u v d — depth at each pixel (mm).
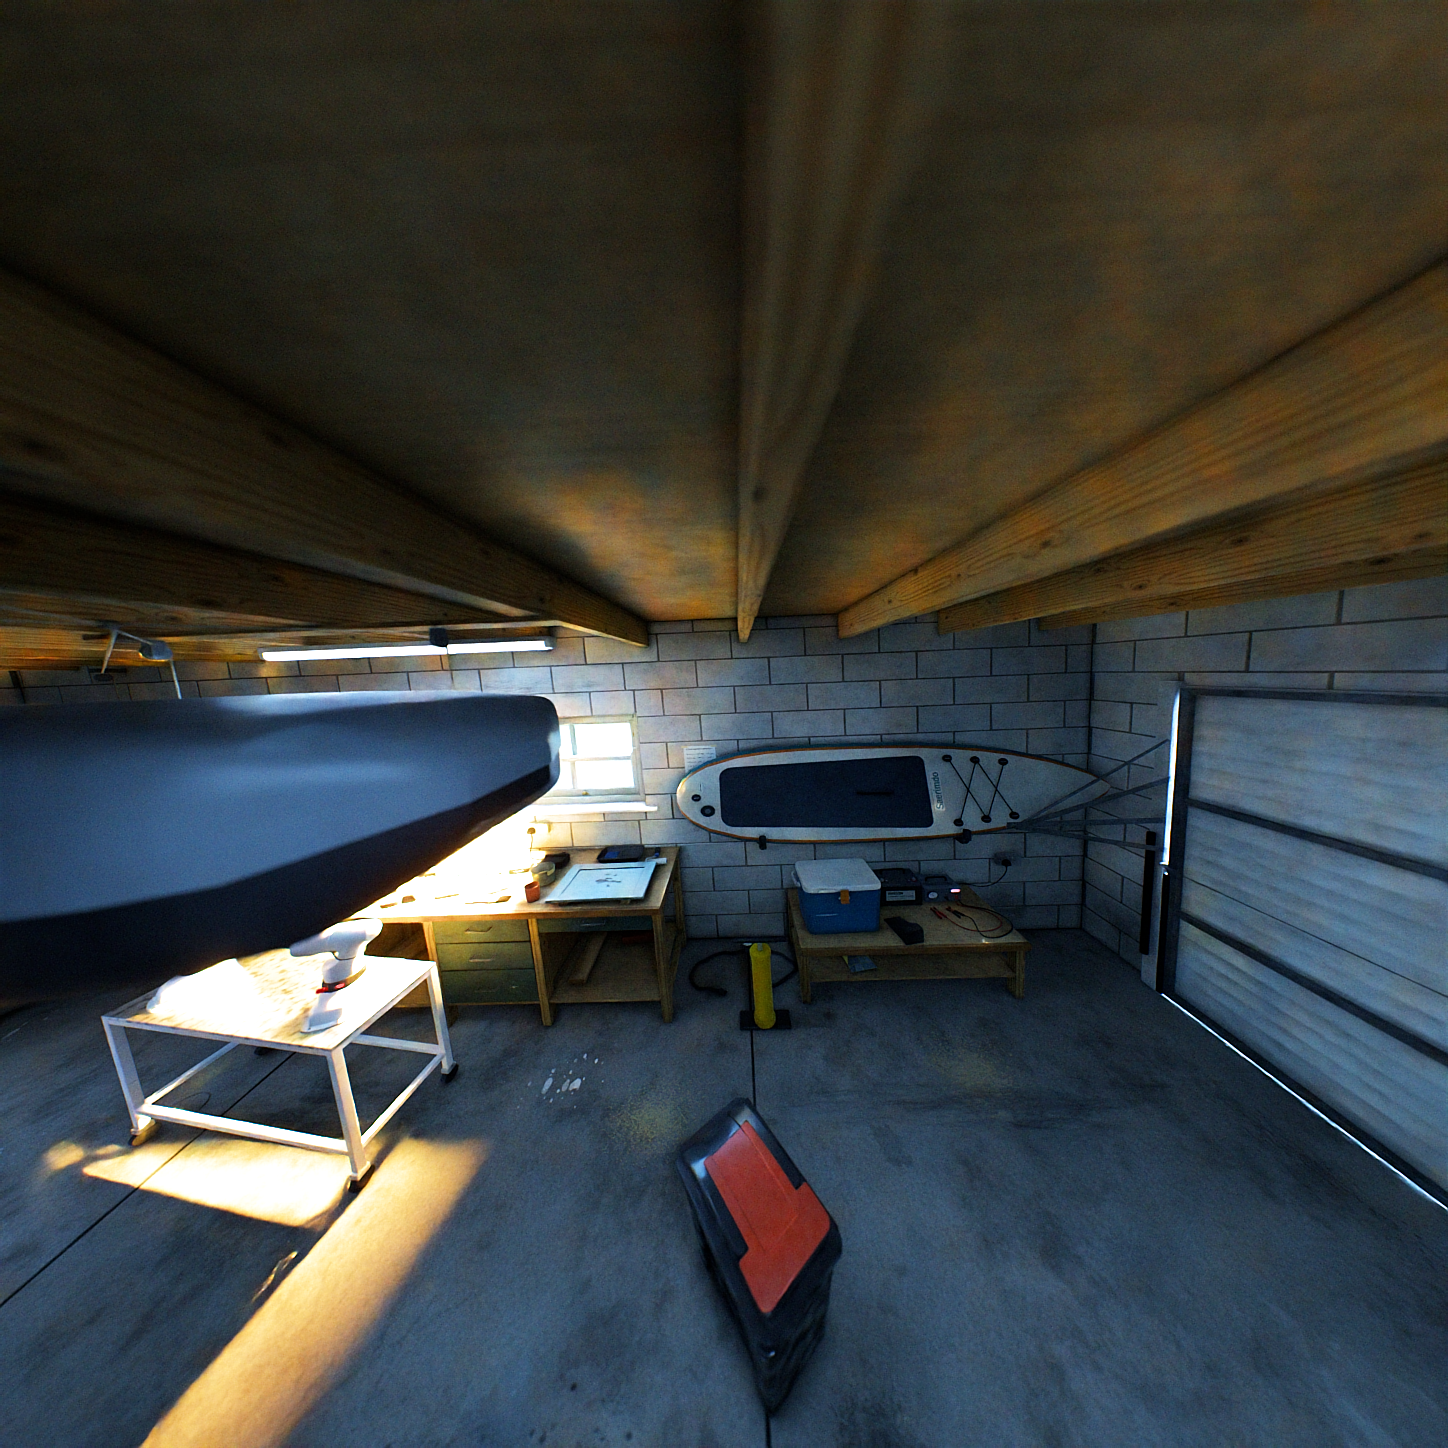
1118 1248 1118
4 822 292
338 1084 1265
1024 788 2142
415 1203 1276
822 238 153
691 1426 879
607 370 397
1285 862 1489
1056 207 270
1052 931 2430
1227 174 255
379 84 202
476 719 641
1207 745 1713
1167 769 1842
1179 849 1826
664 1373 947
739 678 2288
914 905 2214
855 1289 1063
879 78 112
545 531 821
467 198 251
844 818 2128
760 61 147
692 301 327
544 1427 885
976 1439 851
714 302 329
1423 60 209
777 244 155
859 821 2123
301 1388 947
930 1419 876
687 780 2196
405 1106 1571
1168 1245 1120
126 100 204
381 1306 1067
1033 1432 856
